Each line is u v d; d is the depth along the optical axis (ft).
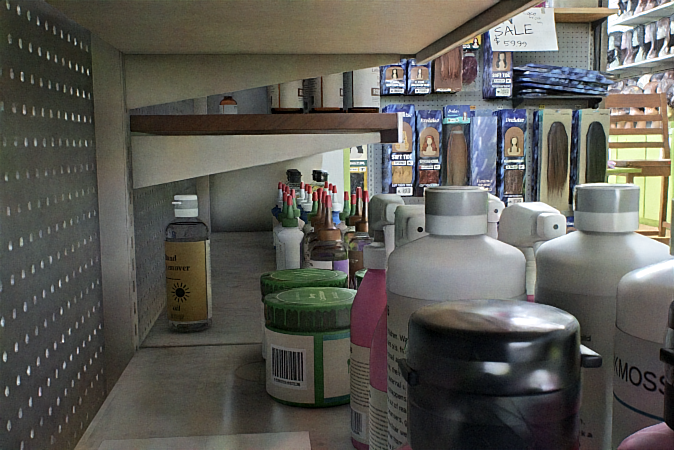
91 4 1.817
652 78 27.603
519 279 1.112
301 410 2.211
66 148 2.378
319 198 3.719
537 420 0.457
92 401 2.648
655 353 0.843
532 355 0.453
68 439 2.326
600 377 1.111
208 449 1.928
